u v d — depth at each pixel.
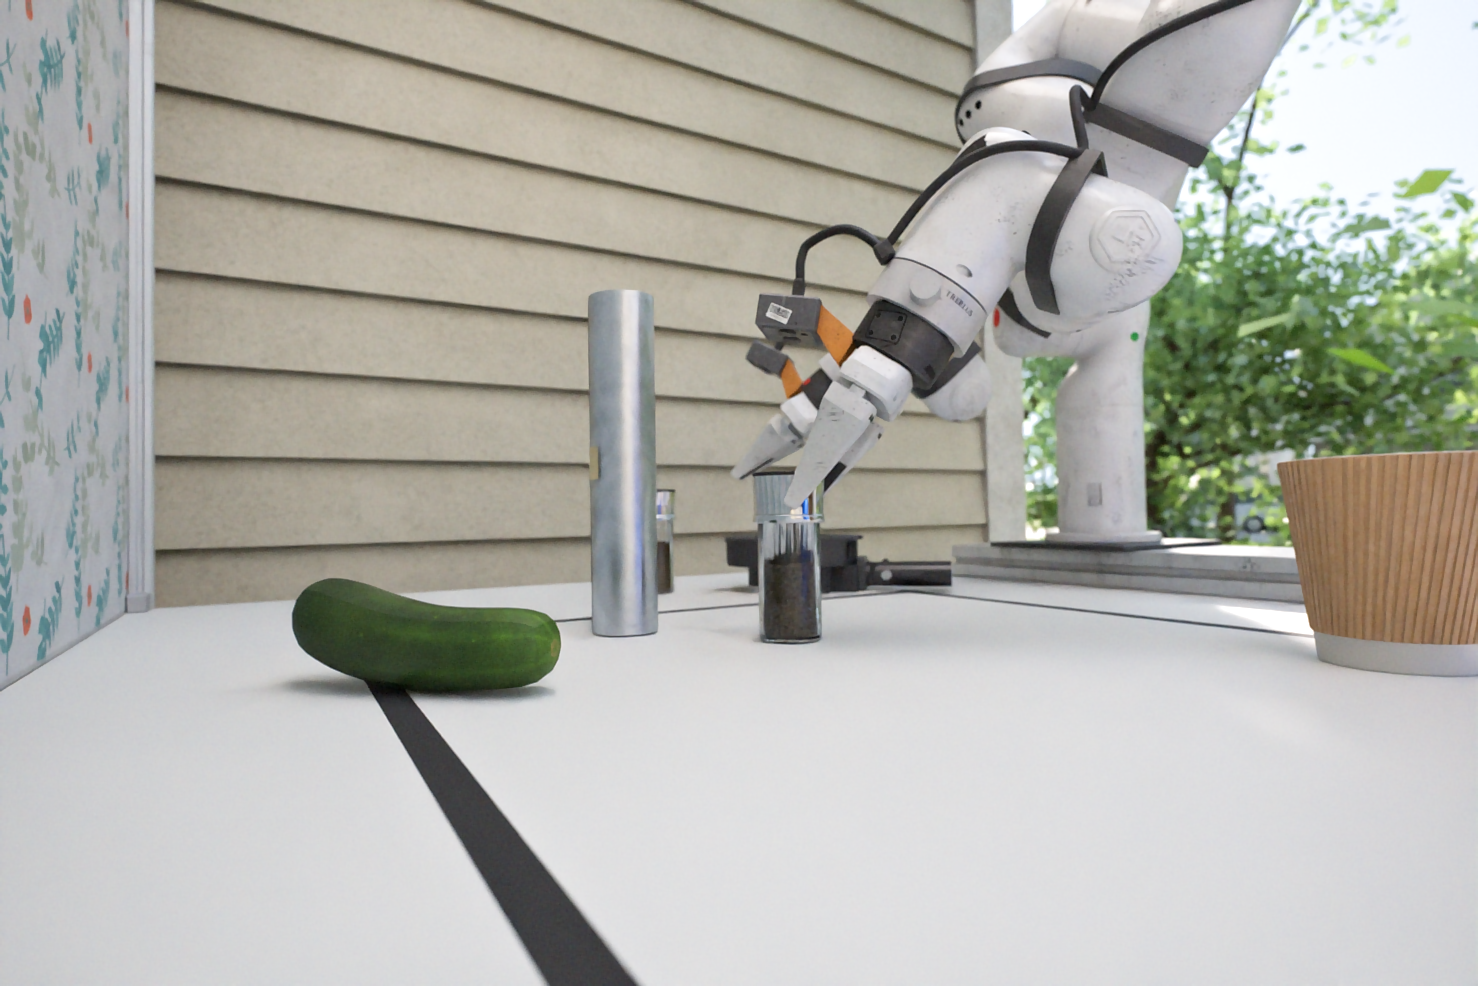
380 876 0.196
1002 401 1.647
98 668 0.485
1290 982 0.146
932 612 0.680
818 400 0.820
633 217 1.244
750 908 0.177
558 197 1.184
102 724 0.350
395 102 1.068
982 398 0.840
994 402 1.635
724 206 1.337
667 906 0.179
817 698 0.375
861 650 0.501
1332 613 0.427
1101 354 0.919
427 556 1.077
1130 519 0.905
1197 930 0.165
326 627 0.400
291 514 0.991
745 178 1.353
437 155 1.100
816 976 0.151
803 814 0.232
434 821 0.231
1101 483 0.907
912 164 1.552
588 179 1.213
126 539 0.788
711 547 1.302
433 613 0.395
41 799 0.255
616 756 0.290
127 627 0.674
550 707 0.366
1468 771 0.258
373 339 1.046
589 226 1.203
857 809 0.235
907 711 0.348
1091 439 0.913
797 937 0.165
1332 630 0.428
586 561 1.190
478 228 1.118
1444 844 0.204
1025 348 0.932
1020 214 0.491
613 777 0.267
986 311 0.515
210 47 0.964
